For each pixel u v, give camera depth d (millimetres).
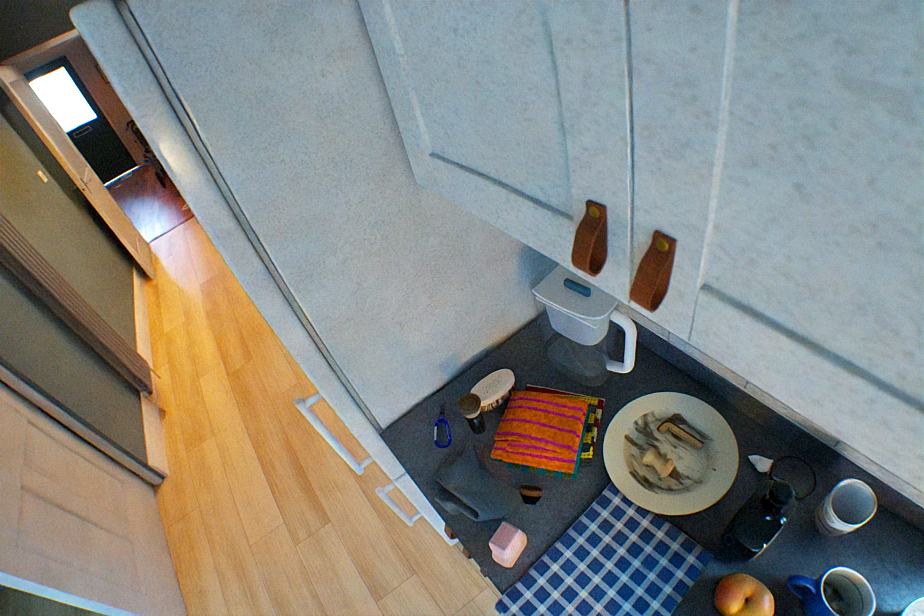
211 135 546
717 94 260
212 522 1884
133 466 1956
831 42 196
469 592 1501
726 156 290
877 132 201
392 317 900
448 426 998
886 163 205
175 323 3125
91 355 2105
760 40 225
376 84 654
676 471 809
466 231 911
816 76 212
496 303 1072
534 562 753
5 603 1705
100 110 6135
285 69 564
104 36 420
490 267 1003
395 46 558
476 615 1437
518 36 387
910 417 255
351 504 1850
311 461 2047
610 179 391
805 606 575
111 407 2007
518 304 1125
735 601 576
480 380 1082
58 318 1971
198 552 1781
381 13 535
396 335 929
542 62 384
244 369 2602
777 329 324
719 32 235
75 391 1774
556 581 716
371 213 762
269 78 557
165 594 1539
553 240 527
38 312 1818
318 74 595
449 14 445
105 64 434
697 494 753
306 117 615
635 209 387
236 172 591
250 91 550
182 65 484
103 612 1217
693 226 341
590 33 312
